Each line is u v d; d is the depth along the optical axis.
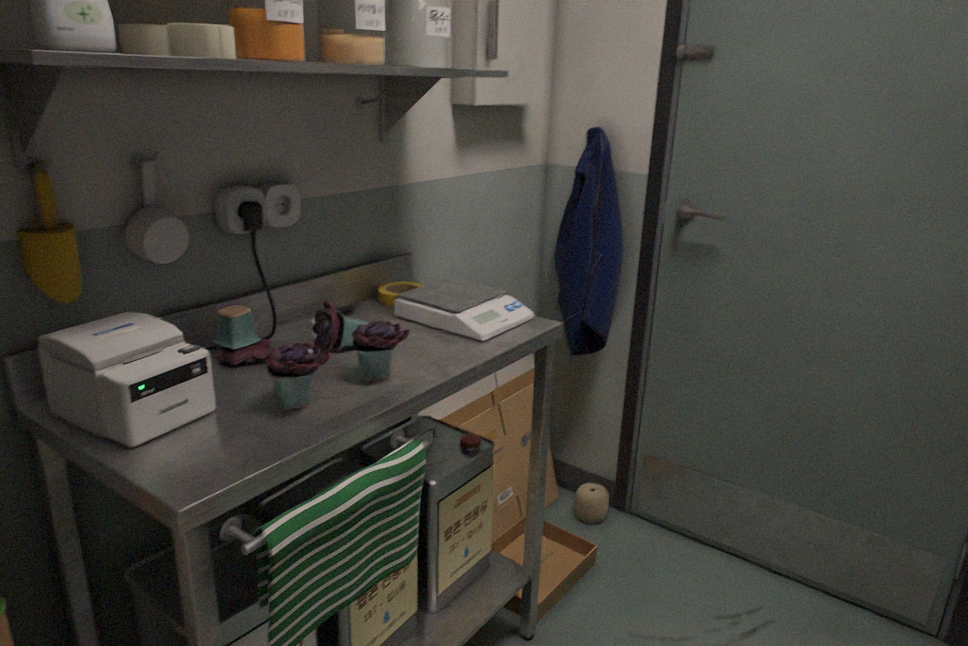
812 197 1.747
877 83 1.607
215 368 1.240
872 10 1.578
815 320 1.817
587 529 2.238
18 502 1.130
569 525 2.255
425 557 1.544
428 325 1.483
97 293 1.155
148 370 0.971
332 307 1.308
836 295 1.772
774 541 2.040
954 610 1.797
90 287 1.144
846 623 1.886
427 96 1.677
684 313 2.026
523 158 2.063
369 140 1.559
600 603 1.926
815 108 1.694
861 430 1.819
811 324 1.826
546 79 2.067
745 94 1.779
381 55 1.238
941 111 1.550
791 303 1.842
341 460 1.551
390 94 1.546
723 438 2.053
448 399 2.014
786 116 1.736
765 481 2.010
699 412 2.078
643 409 2.188
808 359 1.853
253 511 1.530
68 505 1.152
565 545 2.145
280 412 1.089
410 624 1.525
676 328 2.053
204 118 1.236
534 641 1.790
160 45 1.017
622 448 2.270
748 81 1.767
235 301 1.354
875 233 1.686
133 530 1.306
